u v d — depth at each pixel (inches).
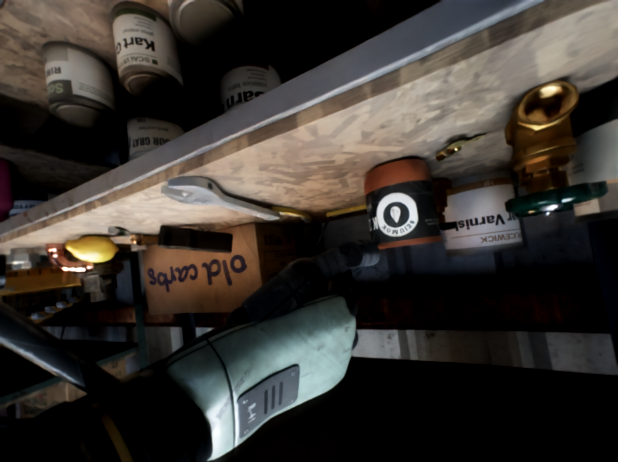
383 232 10.31
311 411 17.72
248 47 21.47
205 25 14.42
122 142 43.72
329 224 36.58
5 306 3.22
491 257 27.97
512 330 26.69
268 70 22.61
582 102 7.22
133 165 9.96
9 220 15.68
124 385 4.34
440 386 18.71
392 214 9.98
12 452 3.15
